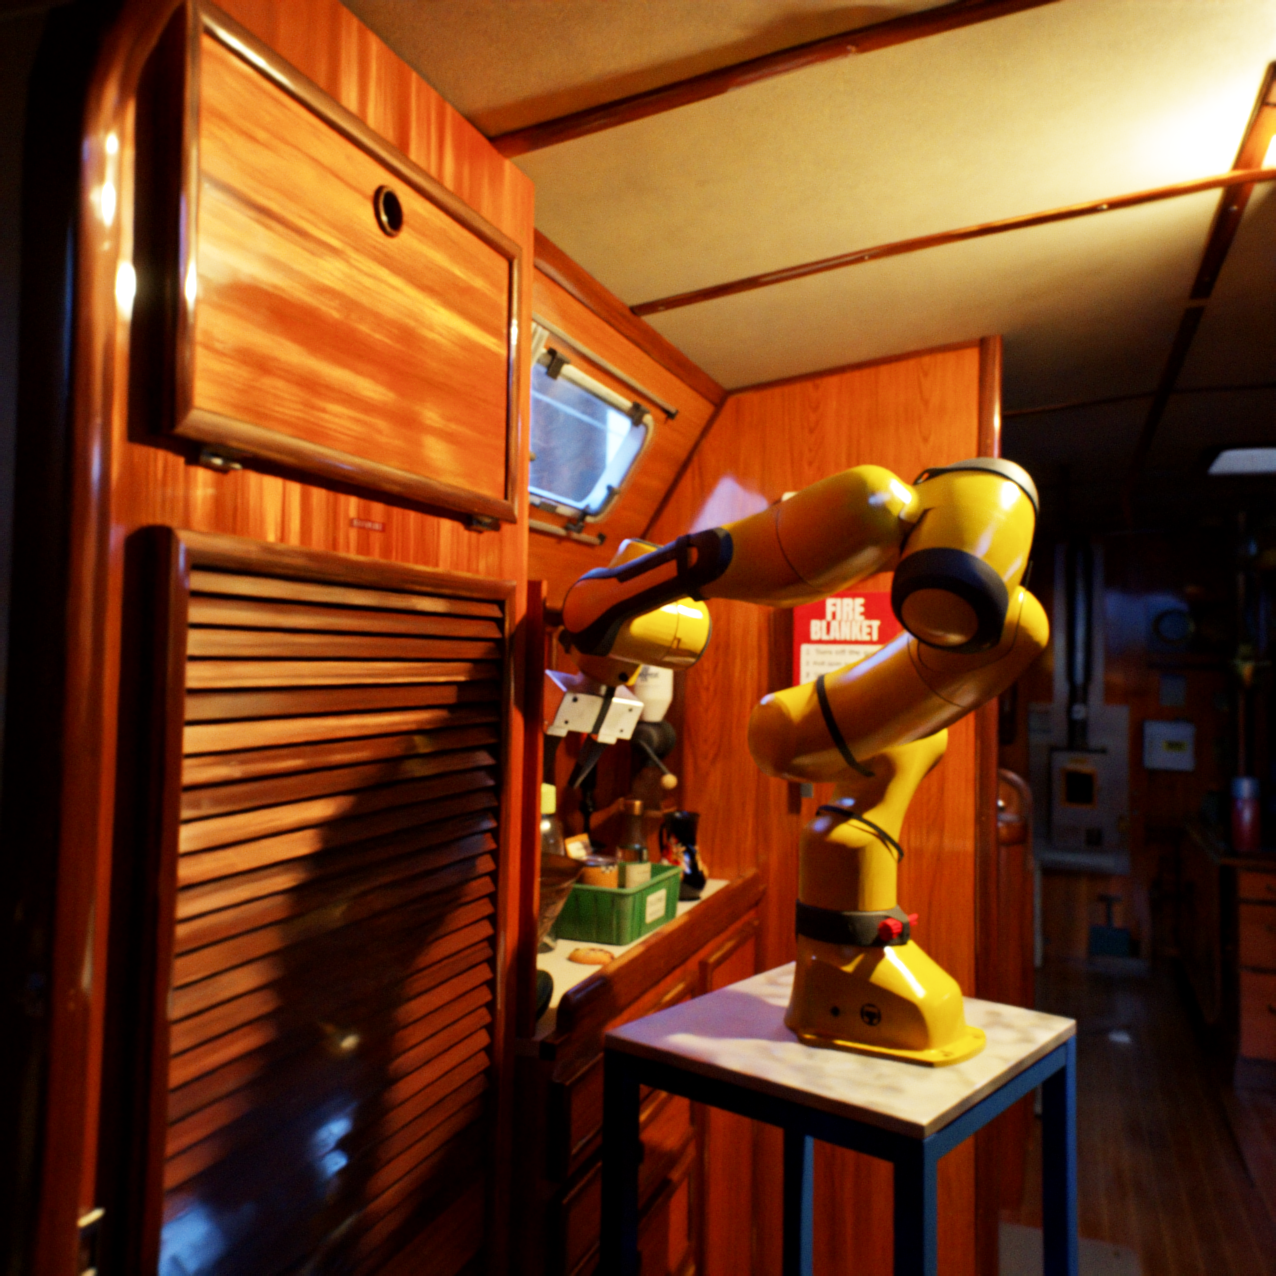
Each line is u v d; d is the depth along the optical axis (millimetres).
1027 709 5533
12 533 694
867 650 2153
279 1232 899
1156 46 1192
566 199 1403
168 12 708
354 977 996
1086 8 1113
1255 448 3317
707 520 2321
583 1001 1387
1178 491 4213
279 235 888
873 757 1330
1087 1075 3880
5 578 701
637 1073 1291
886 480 1124
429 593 1108
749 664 2279
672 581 1228
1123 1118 3524
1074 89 1263
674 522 2344
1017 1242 2750
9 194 711
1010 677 1162
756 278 1716
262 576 877
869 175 1430
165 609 770
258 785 874
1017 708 5473
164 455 794
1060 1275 1382
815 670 2184
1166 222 1665
